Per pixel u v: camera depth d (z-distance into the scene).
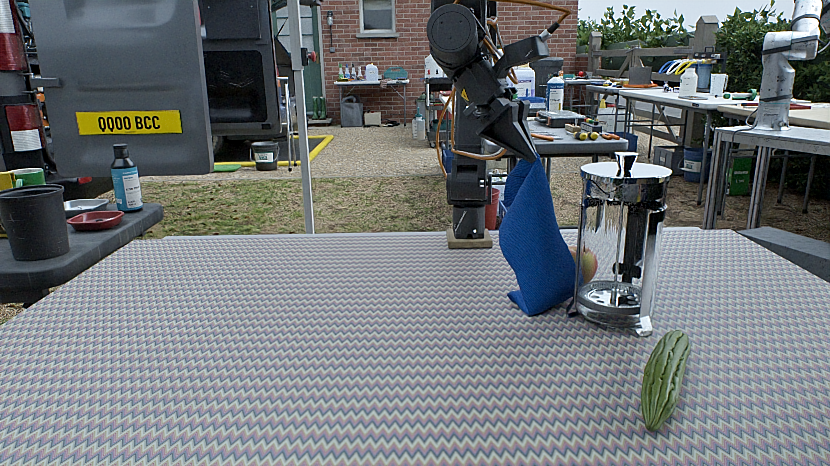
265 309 0.832
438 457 0.516
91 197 3.295
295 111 7.006
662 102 4.819
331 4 9.715
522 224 0.790
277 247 1.108
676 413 0.572
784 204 4.307
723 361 0.667
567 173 5.588
